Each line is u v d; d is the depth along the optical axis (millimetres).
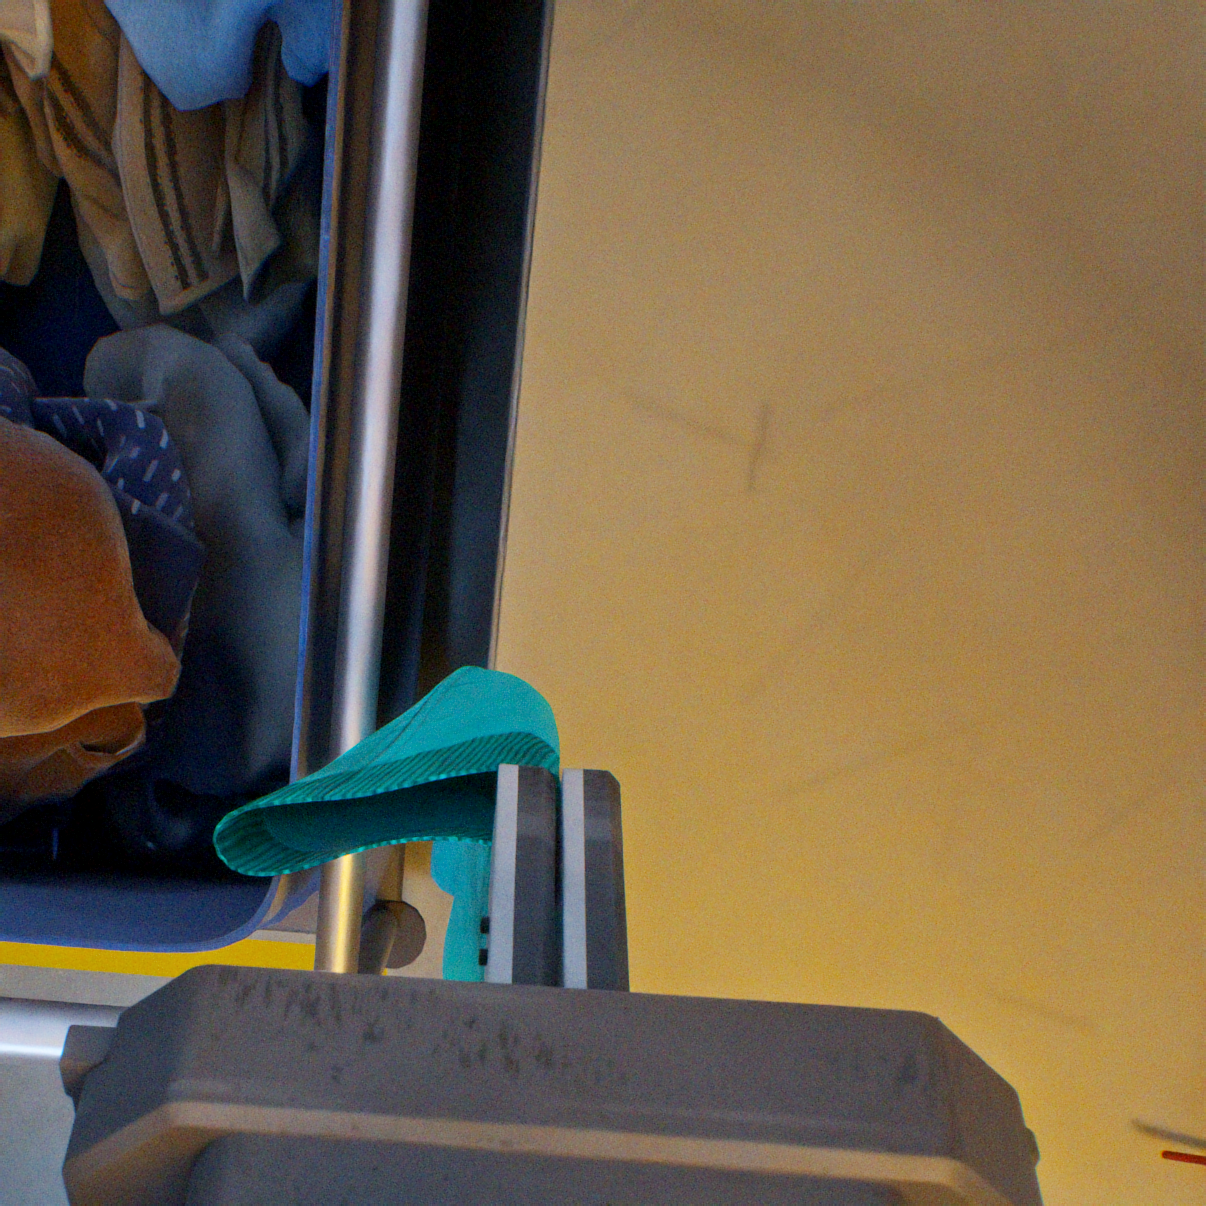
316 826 340
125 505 873
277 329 1134
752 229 585
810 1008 201
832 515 595
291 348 1250
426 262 1268
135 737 883
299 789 312
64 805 967
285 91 972
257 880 1190
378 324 628
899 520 594
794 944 613
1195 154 579
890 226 584
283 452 1082
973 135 580
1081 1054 614
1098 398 588
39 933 658
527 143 1392
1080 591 595
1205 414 588
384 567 643
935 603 597
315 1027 198
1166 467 590
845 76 579
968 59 578
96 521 820
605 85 582
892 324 587
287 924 1328
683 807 608
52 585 828
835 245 585
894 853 608
